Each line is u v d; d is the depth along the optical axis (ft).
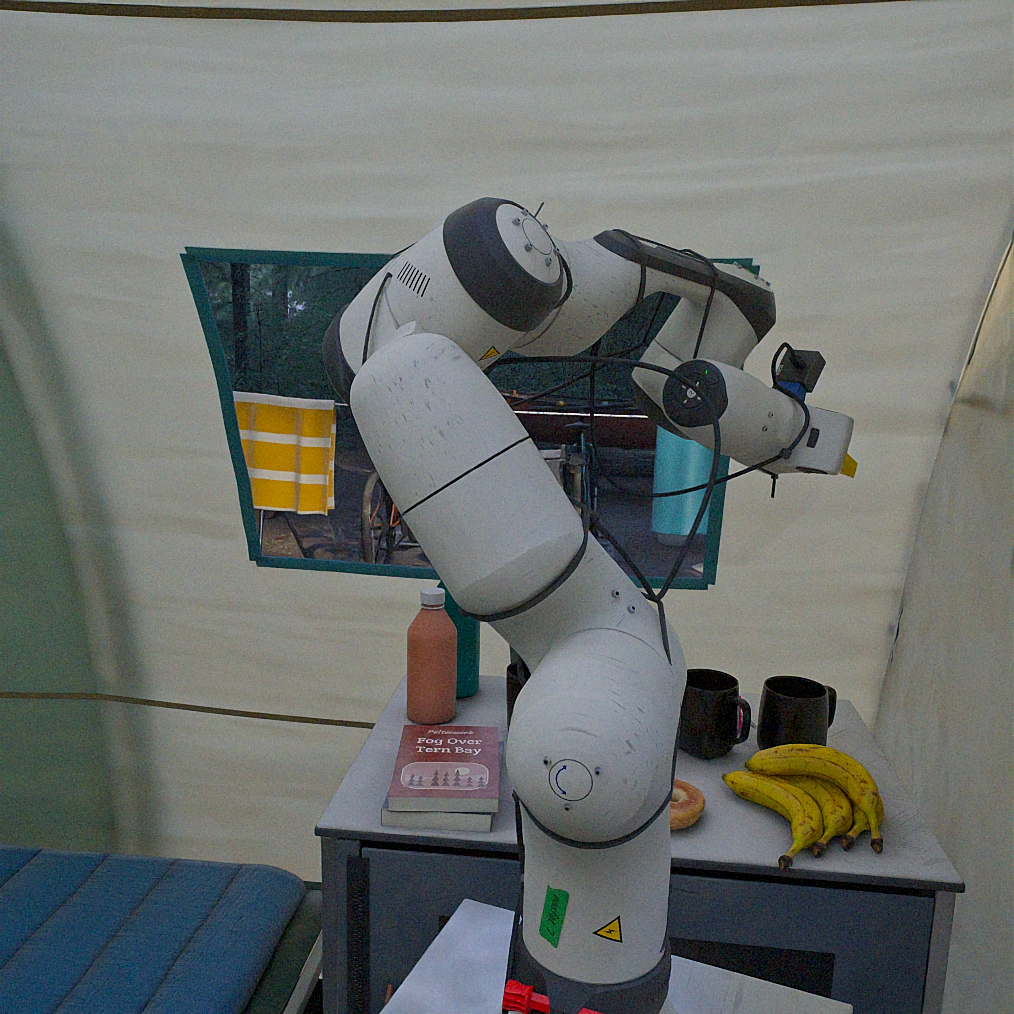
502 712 4.592
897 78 3.431
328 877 3.608
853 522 4.910
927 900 3.341
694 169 3.756
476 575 2.123
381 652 5.533
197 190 4.083
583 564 2.218
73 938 4.914
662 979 2.312
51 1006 4.442
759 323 3.277
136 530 5.434
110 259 4.433
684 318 3.324
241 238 4.233
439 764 3.765
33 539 5.587
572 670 2.015
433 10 3.264
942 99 3.495
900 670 5.089
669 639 2.363
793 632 5.244
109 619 5.785
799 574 5.077
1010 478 3.871
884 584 5.103
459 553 2.126
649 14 3.245
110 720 6.074
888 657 5.306
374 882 3.568
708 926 3.453
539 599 2.167
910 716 4.887
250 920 5.090
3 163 4.144
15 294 4.687
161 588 5.598
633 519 4.967
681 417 3.125
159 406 4.945
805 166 3.730
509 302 2.230
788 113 3.538
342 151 3.828
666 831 2.183
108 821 6.313
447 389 2.116
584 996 2.216
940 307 4.205
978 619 4.053
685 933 3.468
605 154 3.711
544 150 3.710
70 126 3.933
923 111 3.533
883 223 3.919
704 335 3.282
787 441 3.298
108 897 5.255
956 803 4.283
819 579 5.091
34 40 3.600
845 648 5.287
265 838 6.116
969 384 4.306
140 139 3.934
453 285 2.240
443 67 3.464
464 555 2.122
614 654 2.096
